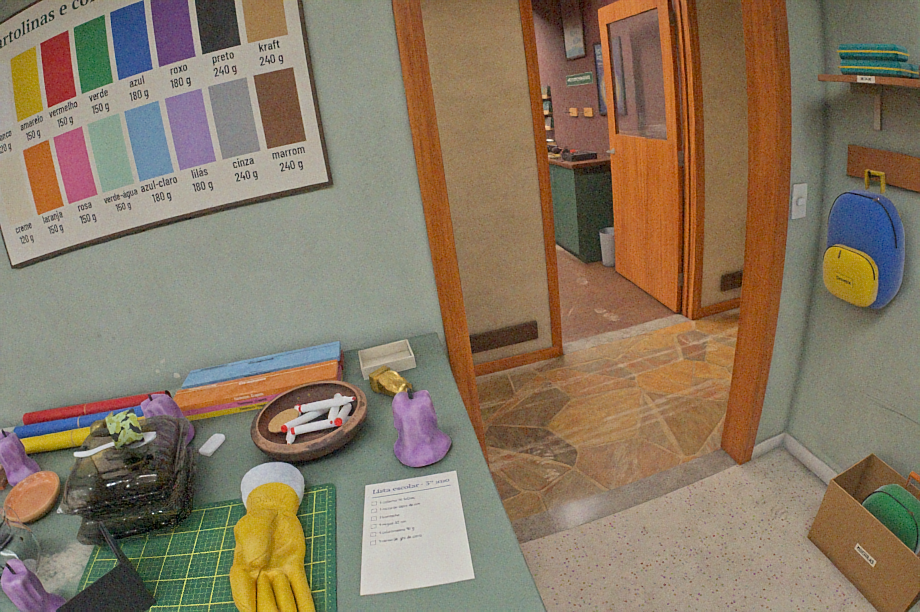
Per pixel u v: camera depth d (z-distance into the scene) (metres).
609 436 2.106
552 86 4.948
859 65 0.967
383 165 1.071
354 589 0.541
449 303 1.213
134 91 0.857
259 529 0.554
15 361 0.971
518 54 2.189
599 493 1.795
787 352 1.627
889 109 1.060
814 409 1.620
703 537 1.493
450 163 2.304
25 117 0.787
